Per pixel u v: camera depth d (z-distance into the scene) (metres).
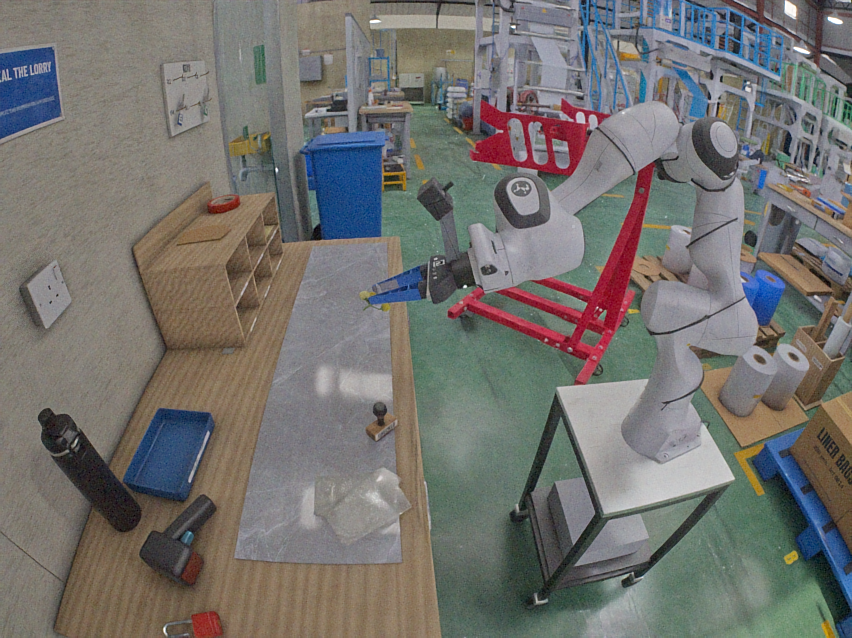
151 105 0.824
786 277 2.611
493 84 6.013
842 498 0.928
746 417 1.683
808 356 1.666
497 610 1.098
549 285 2.585
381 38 11.962
